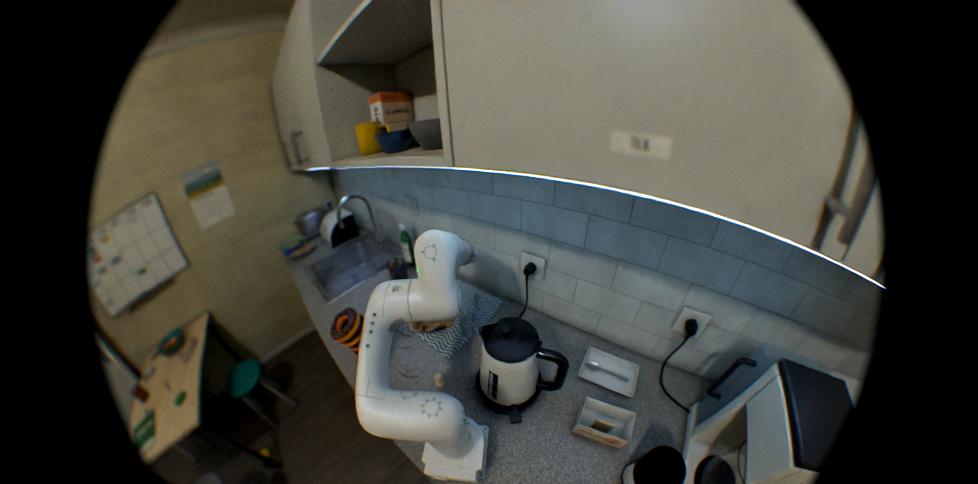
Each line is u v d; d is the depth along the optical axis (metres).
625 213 0.466
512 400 0.470
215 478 0.339
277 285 1.478
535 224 0.642
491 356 0.421
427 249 0.366
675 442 0.341
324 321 0.776
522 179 0.600
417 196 0.942
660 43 0.103
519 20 0.154
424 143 0.423
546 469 0.365
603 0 0.106
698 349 0.451
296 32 0.440
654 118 0.137
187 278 0.831
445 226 0.911
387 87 0.662
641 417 0.424
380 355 0.329
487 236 0.787
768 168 0.090
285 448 0.879
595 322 0.655
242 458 0.700
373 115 0.618
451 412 0.272
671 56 0.103
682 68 0.103
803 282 0.213
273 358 1.492
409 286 0.379
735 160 0.107
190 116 0.601
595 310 0.636
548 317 0.768
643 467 0.255
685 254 0.405
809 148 0.058
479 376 0.574
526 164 0.234
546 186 0.565
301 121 0.695
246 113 0.925
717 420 0.261
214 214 0.948
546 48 0.158
